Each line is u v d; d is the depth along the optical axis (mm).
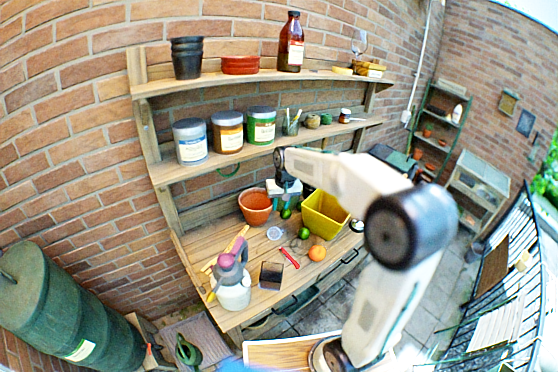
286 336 1192
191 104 651
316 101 1009
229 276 498
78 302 399
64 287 370
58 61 294
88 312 432
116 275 767
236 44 619
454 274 1553
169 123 634
